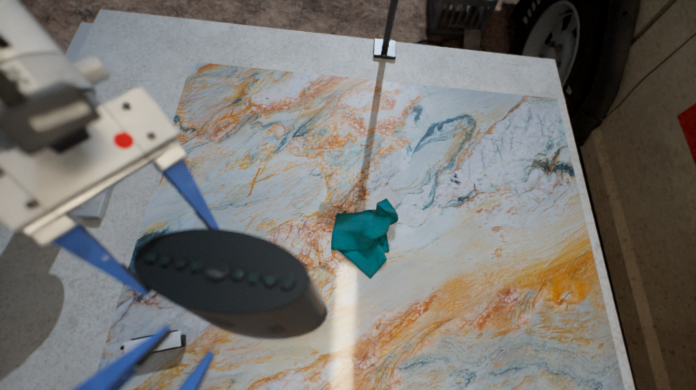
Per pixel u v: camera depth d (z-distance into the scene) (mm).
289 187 770
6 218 232
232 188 755
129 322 633
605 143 1118
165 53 881
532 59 1013
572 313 727
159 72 856
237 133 809
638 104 987
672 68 888
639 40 996
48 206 244
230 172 769
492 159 857
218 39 917
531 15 1659
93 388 233
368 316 681
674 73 881
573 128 1206
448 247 755
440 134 870
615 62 1056
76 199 265
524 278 746
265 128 823
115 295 650
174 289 283
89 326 626
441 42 2040
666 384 853
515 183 837
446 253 749
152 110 279
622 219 1024
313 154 809
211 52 898
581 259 777
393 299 699
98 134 260
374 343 663
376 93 899
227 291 279
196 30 921
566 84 1357
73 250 260
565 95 1348
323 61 926
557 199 832
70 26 1821
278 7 2033
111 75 838
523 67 997
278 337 345
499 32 2152
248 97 852
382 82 915
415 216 775
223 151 787
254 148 799
